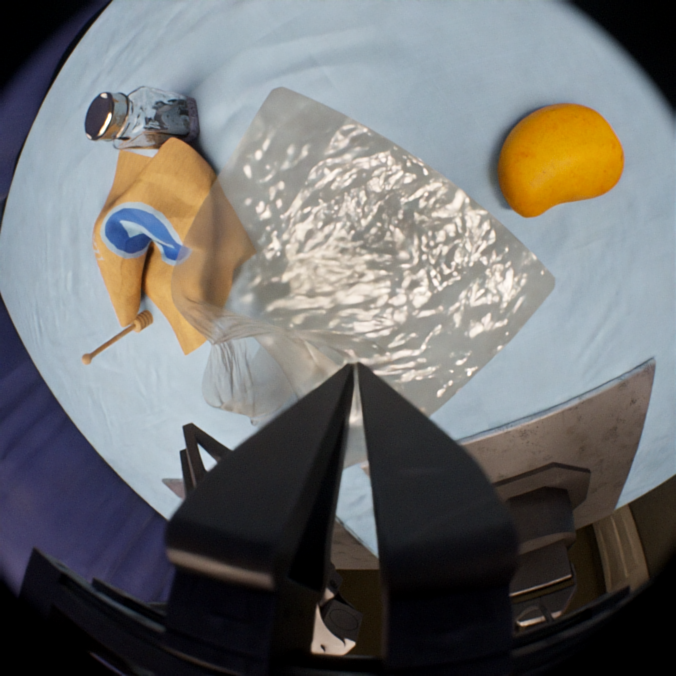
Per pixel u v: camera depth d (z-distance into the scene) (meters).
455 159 0.181
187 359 0.336
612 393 0.216
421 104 0.166
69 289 0.345
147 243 0.254
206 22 0.147
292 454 0.055
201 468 0.183
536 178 0.133
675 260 0.141
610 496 0.286
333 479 0.075
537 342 0.228
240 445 0.058
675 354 0.178
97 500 0.574
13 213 0.310
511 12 0.097
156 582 0.578
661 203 0.127
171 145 0.178
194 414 0.386
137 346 0.352
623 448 0.242
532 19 0.093
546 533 0.231
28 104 0.171
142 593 0.516
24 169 0.258
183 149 0.184
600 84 0.102
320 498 0.071
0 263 0.398
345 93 0.173
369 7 0.128
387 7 0.125
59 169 0.248
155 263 0.266
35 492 0.410
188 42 0.160
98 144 0.225
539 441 0.266
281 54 0.163
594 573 0.953
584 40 0.083
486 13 0.106
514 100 0.143
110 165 0.236
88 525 0.515
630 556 0.553
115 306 0.260
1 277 0.422
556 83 0.121
